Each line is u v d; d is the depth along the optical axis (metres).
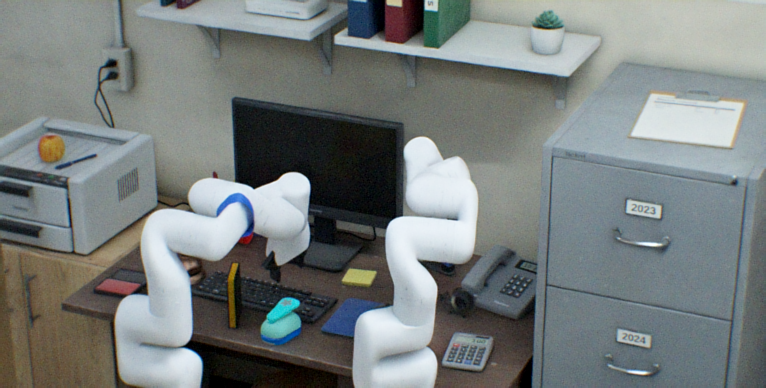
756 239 3.274
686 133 3.384
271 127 4.080
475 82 4.044
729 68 3.740
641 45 3.812
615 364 3.466
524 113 4.018
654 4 3.758
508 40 3.816
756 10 3.658
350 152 4.006
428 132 4.161
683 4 3.727
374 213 4.047
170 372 3.096
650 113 3.499
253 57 4.304
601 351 3.469
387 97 4.173
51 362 4.383
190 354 3.120
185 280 3.042
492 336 3.756
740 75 3.736
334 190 4.072
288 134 4.066
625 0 3.785
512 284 3.914
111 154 4.306
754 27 3.676
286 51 4.252
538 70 3.655
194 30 4.353
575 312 3.458
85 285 4.013
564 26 3.706
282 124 4.061
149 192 4.476
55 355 4.366
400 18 3.765
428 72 4.091
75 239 4.219
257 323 3.820
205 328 3.797
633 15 3.791
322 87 4.247
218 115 4.430
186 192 4.586
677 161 3.246
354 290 3.983
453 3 3.813
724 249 3.247
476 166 4.139
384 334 3.021
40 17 4.565
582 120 3.470
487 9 3.949
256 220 3.246
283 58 4.264
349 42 3.842
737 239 3.226
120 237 4.353
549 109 3.984
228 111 4.410
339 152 4.020
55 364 4.379
